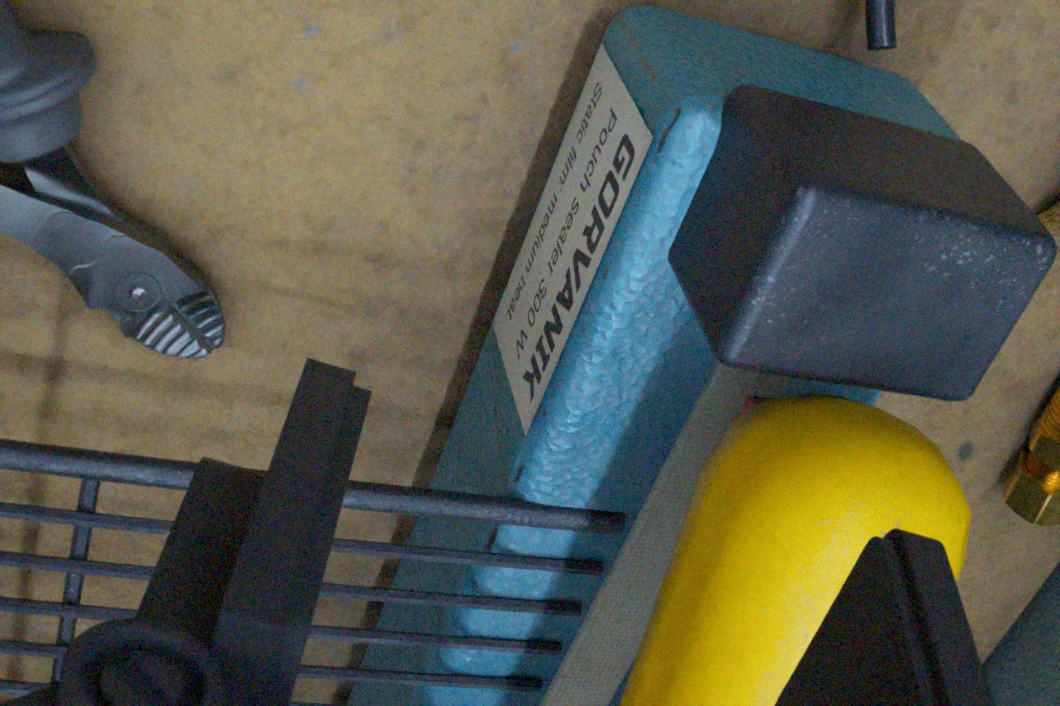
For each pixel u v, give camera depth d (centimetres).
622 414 29.3
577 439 29.5
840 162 23.7
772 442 24.3
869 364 25.3
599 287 27.5
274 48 28.7
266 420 35.0
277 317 33.1
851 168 23.7
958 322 25.1
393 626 37.3
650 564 32.1
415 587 35.9
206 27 28.0
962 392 26.3
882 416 25.0
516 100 30.8
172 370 33.4
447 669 33.7
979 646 48.7
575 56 30.4
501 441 31.3
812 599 23.3
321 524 11.5
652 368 28.7
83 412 33.6
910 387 25.9
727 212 24.8
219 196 30.6
